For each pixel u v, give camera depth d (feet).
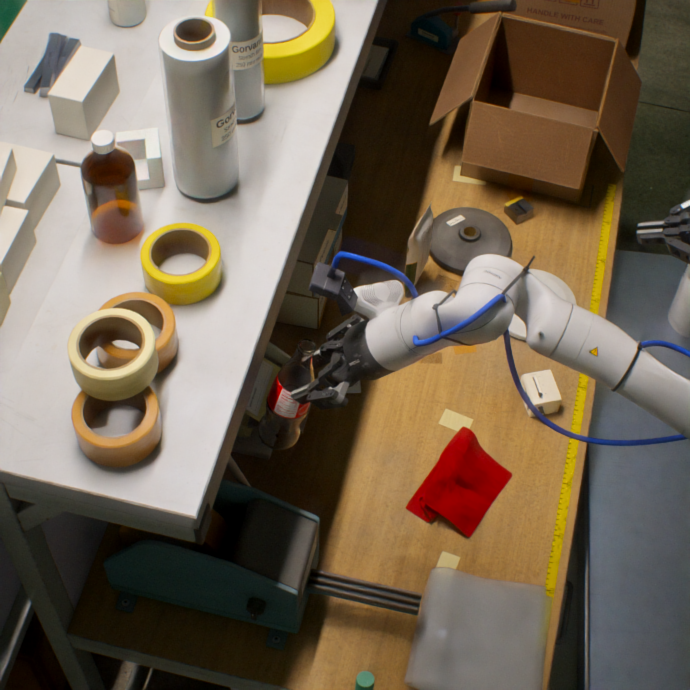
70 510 4.916
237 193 5.653
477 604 6.261
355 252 7.598
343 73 6.142
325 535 6.474
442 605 6.255
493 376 7.084
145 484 4.764
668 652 6.355
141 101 6.560
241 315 5.247
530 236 7.707
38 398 4.981
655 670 6.296
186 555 5.665
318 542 6.152
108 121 6.467
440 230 7.607
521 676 6.038
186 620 6.176
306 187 5.683
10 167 5.831
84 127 6.306
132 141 5.577
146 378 4.790
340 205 7.077
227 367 5.091
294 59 5.982
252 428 6.681
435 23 8.573
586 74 8.134
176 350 5.104
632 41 8.837
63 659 6.465
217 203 5.615
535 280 4.686
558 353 4.648
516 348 7.203
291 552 5.828
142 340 4.840
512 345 7.215
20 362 5.082
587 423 6.911
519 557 6.420
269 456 6.709
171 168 5.737
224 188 5.583
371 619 6.203
